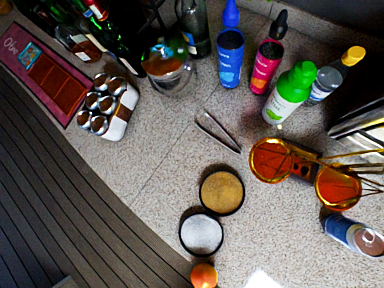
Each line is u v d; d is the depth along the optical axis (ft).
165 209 1.698
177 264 4.361
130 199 1.788
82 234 5.077
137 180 1.812
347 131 1.205
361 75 1.548
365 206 1.340
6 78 7.453
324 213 1.397
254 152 1.386
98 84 1.707
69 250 5.065
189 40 1.625
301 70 0.890
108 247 4.826
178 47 1.412
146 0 1.649
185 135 1.800
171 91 1.712
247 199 1.566
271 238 1.453
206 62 1.915
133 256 4.630
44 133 6.226
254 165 1.368
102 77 1.714
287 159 1.322
